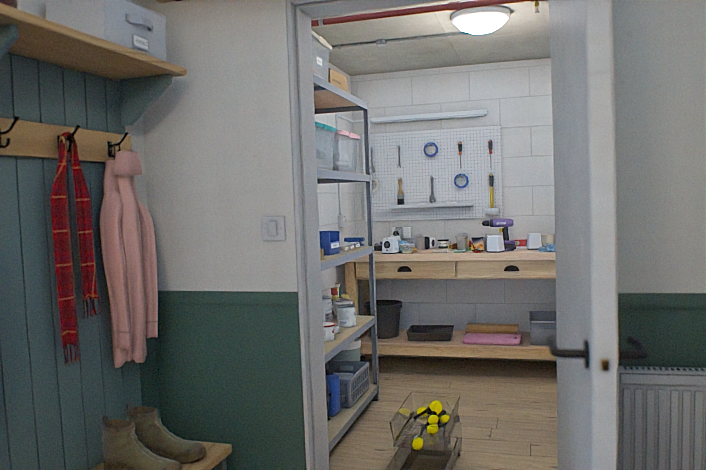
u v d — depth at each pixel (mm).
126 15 1792
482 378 4285
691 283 1790
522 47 4146
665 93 1777
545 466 2840
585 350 1058
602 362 998
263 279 2179
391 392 4056
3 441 1605
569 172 1340
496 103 4618
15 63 1674
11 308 1648
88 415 1929
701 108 1752
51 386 1781
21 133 1671
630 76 1801
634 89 1800
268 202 2154
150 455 1879
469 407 3701
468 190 4695
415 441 2605
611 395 1007
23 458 1669
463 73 4672
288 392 2180
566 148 1395
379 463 2957
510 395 3891
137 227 2013
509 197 4636
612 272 995
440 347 4316
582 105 1068
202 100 2202
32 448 1702
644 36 1782
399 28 3588
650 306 1820
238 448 2252
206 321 2255
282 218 2133
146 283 2089
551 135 4521
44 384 1755
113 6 1744
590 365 1039
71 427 1854
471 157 4673
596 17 976
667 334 1817
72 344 1785
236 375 2234
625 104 1810
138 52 1817
